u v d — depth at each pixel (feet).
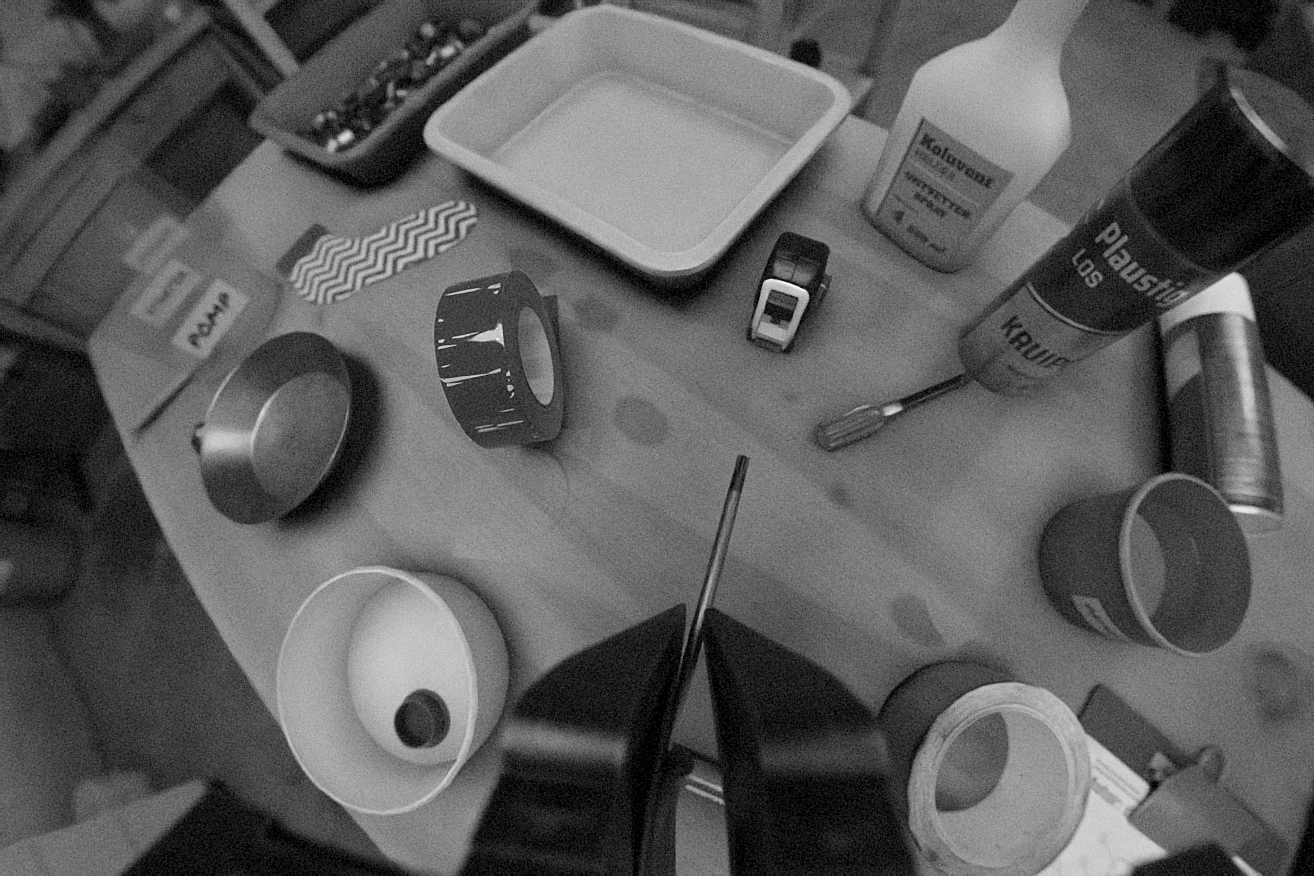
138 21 3.129
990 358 0.818
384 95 1.341
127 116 2.813
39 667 3.325
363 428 0.990
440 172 1.243
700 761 0.691
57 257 0.648
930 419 0.871
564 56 1.195
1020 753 0.632
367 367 1.043
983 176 0.712
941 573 0.778
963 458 0.840
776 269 0.785
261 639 0.852
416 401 0.997
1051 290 0.625
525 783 0.180
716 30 2.311
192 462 1.018
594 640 0.803
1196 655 0.485
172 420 1.073
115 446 4.441
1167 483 0.602
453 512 0.905
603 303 1.029
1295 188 0.278
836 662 0.751
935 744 0.562
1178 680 0.648
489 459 0.935
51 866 1.497
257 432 0.978
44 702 3.113
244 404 0.962
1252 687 0.611
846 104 0.917
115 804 2.658
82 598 3.818
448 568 0.869
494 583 0.852
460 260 1.117
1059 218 4.130
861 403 0.896
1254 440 0.587
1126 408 0.830
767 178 0.859
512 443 0.769
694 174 1.120
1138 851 0.550
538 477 0.912
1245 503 0.569
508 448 0.938
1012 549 0.775
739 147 1.140
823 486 0.852
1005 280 0.955
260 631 0.858
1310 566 0.658
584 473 0.906
